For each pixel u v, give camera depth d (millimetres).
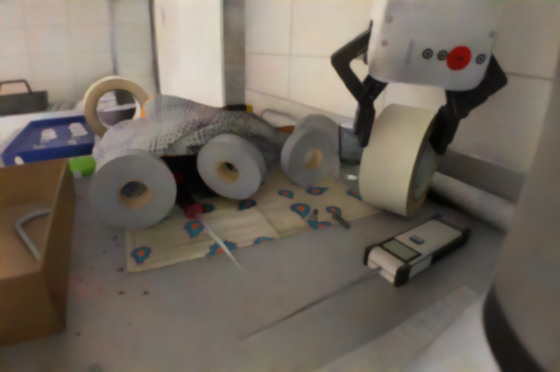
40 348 163
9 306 154
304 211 341
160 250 264
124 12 2219
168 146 336
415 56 236
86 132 598
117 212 277
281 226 310
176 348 176
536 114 310
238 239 285
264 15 786
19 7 1841
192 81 1254
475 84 247
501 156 352
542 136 72
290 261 260
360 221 327
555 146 63
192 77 1245
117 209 276
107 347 172
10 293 152
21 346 161
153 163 278
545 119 72
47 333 171
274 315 205
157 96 449
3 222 282
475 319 94
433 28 222
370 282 239
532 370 62
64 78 2163
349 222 324
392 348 170
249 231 299
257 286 230
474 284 237
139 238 279
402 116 300
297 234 299
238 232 296
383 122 303
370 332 194
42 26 1968
